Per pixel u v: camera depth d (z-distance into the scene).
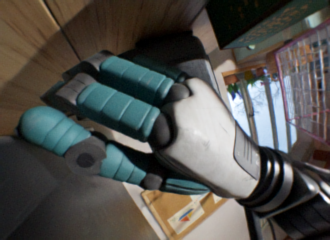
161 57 0.107
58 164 0.058
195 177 0.064
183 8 0.081
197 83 0.068
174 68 0.076
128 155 0.057
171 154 0.052
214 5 0.079
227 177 0.069
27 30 0.050
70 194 0.056
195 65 0.115
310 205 0.096
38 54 0.068
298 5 0.050
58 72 0.097
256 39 0.091
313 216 0.094
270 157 0.094
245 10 0.064
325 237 0.095
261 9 0.057
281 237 1.272
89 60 0.055
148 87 0.057
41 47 0.064
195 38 0.114
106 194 0.104
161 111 0.058
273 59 0.705
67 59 0.087
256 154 0.088
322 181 0.099
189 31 0.115
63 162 0.064
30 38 0.055
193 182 0.067
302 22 0.486
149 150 0.664
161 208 0.703
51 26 0.055
